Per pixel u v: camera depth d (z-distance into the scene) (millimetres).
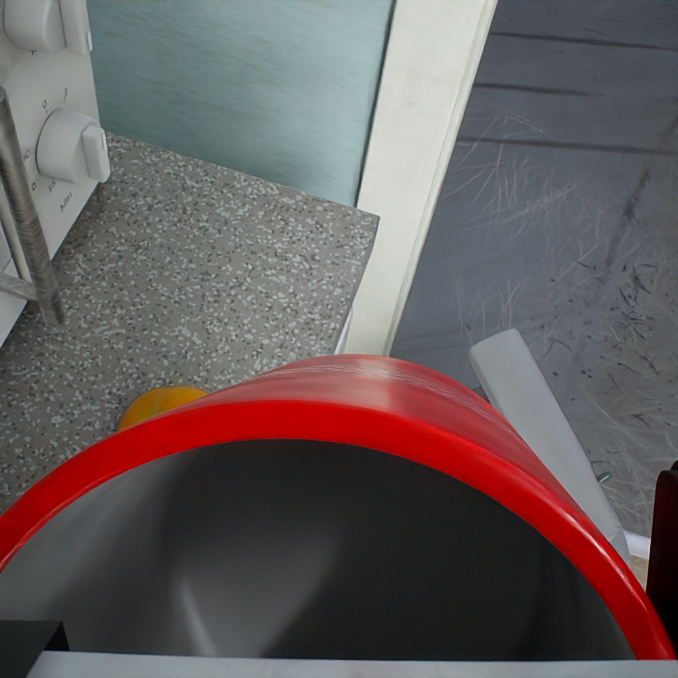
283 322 574
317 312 581
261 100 824
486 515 173
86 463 86
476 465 83
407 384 118
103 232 594
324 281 593
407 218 878
